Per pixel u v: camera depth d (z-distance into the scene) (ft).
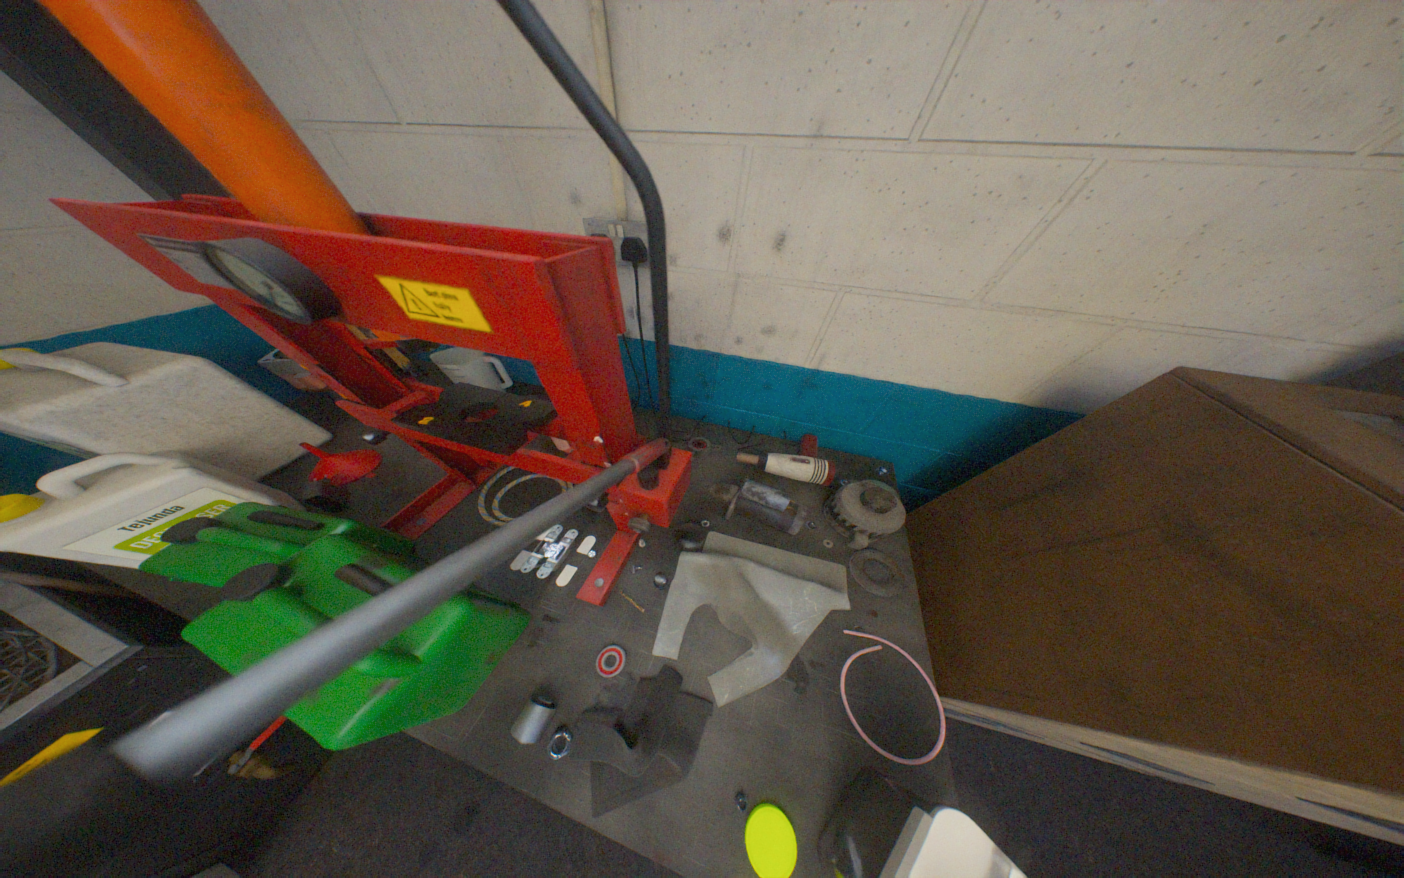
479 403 1.561
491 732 1.415
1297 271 1.300
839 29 1.153
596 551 2.097
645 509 1.409
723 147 1.517
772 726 1.470
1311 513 0.821
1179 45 0.993
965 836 0.919
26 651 1.669
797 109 1.345
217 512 1.831
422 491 2.411
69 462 2.497
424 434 1.580
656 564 2.046
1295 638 0.784
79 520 1.467
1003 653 1.460
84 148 2.185
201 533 1.432
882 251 1.667
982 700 1.480
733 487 2.322
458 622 1.192
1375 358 1.442
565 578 1.935
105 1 0.495
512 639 1.605
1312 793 0.849
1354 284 1.283
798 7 1.141
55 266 2.222
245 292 0.812
